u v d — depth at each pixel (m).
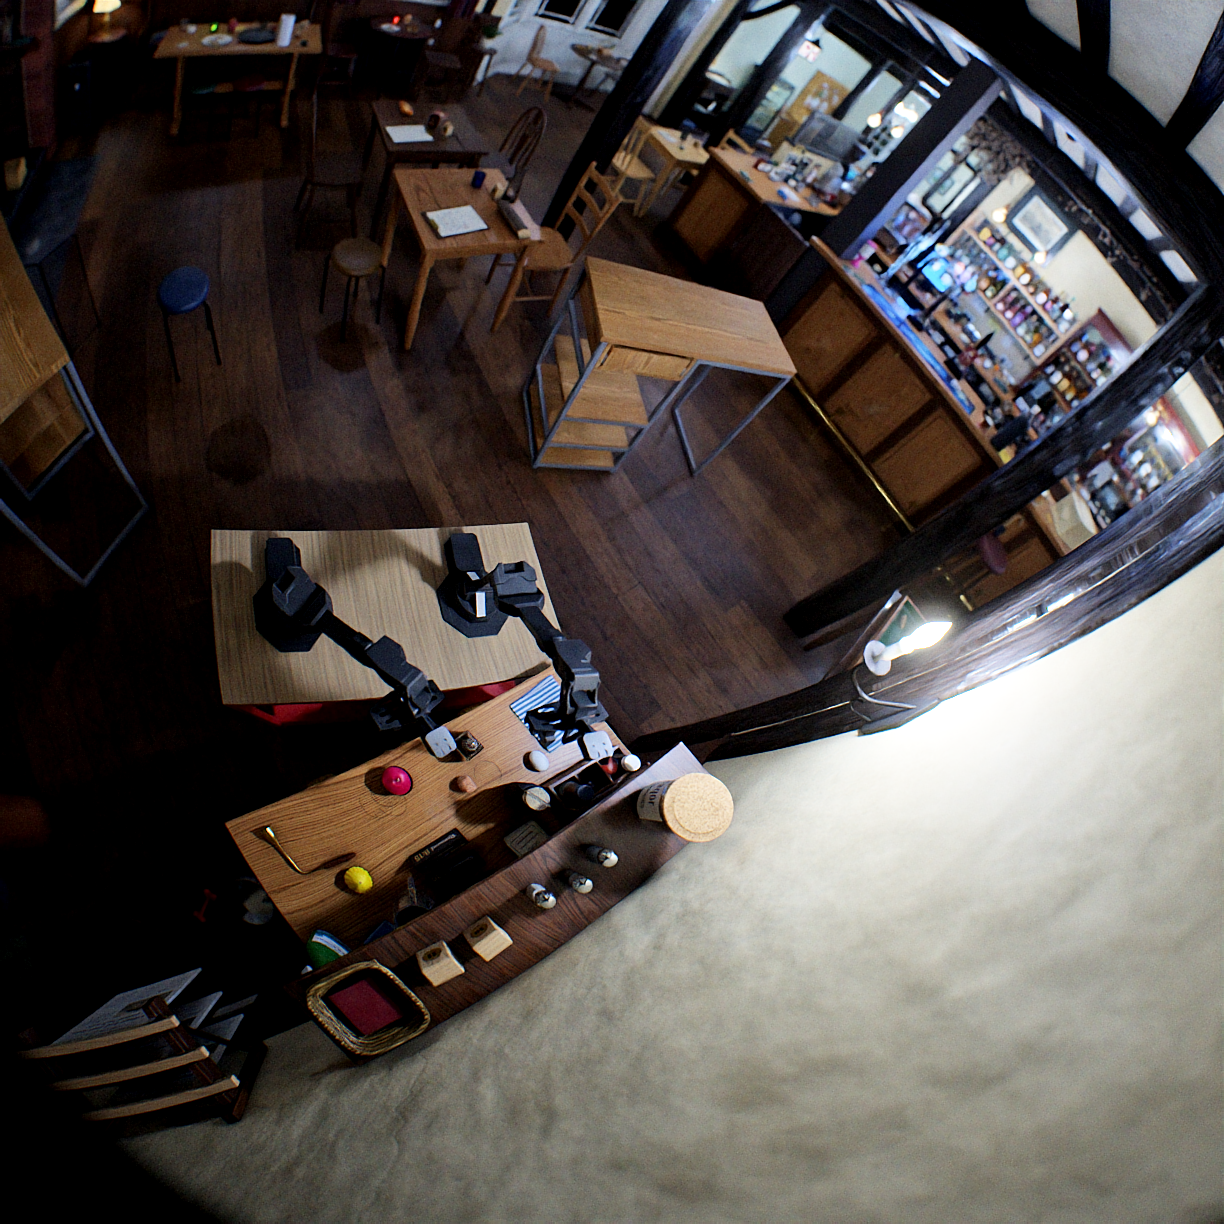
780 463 3.752
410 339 2.480
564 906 0.537
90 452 0.977
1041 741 0.454
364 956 0.286
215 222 2.006
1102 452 4.430
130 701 0.674
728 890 0.517
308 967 0.240
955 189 9.169
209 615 1.128
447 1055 0.183
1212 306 1.332
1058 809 0.324
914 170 3.433
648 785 0.778
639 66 2.717
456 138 2.736
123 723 0.601
